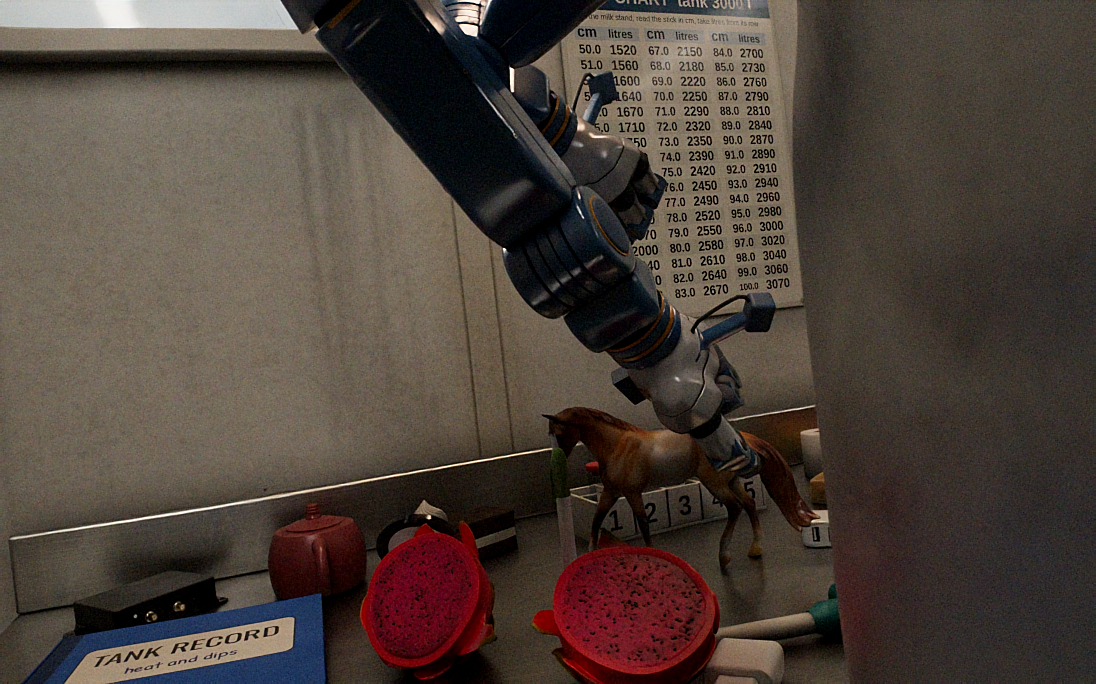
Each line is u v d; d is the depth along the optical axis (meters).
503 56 0.539
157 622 0.673
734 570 0.660
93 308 0.822
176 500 0.841
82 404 0.814
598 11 1.038
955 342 0.122
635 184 0.644
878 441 0.153
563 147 0.602
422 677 0.511
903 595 0.148
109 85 0.836
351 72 0.444
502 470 0.931
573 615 0.428
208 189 0.867
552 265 0.490
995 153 0.101
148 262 0.842
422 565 0.536
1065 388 0.099
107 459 0.820
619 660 0.400
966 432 0.122
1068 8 0.085
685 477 0.670
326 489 0.861
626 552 0.462
